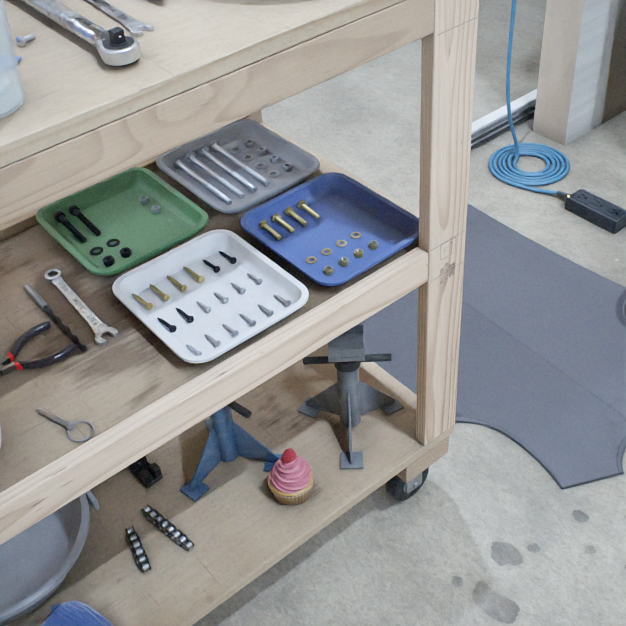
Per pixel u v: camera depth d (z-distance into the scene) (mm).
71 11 769
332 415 1345
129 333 1004
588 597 1265
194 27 771
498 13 2775
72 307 1045
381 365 1636
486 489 1418
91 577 1161
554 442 1474
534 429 1497
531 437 1485
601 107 2193
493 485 1423
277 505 1227
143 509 1223
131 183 1229
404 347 1668
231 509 1227
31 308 1049
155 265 1065
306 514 1212
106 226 1161
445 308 1139
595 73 2101
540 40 2613
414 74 2505
